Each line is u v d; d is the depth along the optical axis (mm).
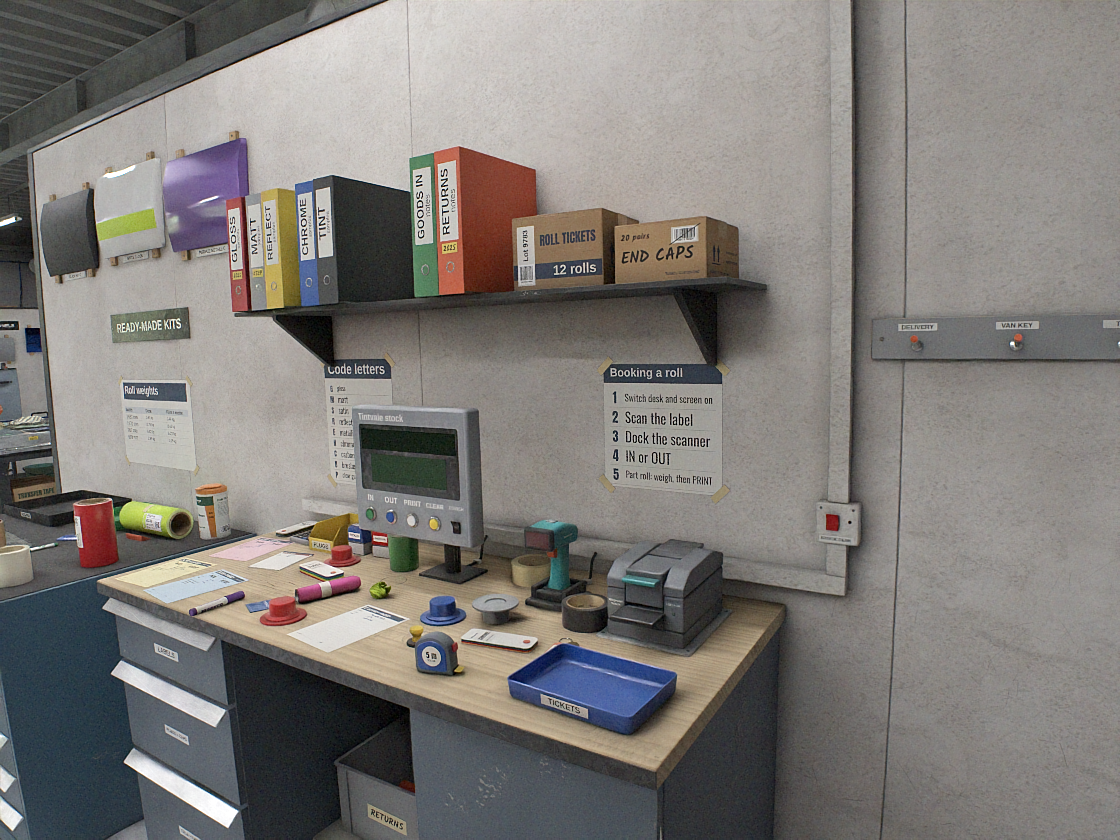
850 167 1350
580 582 1607
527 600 1584
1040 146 1208
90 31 4598
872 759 1485
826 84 1387
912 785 1445
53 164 3129
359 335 2162
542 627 1461
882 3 1314
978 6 1230
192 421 2706
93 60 5104
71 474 3344
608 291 1441
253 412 2490
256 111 2312
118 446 3052
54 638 1973
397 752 2001
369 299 1852
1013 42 1209
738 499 1584
